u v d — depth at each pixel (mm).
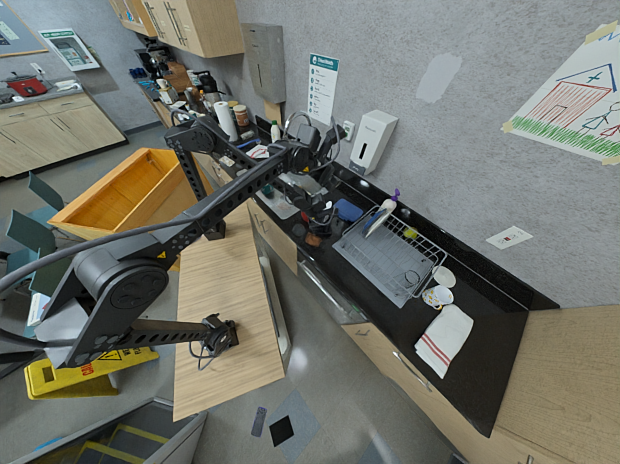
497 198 595
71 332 165
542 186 496
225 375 546
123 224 1019
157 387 1205
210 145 425
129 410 964
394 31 550
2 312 1460
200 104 1939
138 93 3034
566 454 375
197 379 538
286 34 852
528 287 656
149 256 197
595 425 374
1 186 2442
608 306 516
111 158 2863
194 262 772
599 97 356
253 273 747
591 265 504
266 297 690
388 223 957
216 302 676
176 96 2031
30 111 2191
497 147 524
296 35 816
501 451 548
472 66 470
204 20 946
